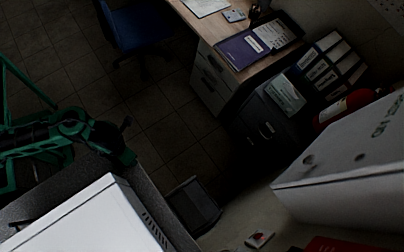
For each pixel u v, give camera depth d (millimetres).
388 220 302
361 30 1049
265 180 1388
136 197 694
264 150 1511
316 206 470
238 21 1362
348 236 388
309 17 1279
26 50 1803
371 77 1143
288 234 573
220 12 1362
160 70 1973
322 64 1048
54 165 1244
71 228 449
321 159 489
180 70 2008
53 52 1846
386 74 1056
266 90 1233
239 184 1748
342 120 649
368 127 426
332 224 449
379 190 292
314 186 439
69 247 434
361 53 1121
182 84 1962
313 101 1287
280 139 1278
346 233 400
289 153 1272
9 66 917
